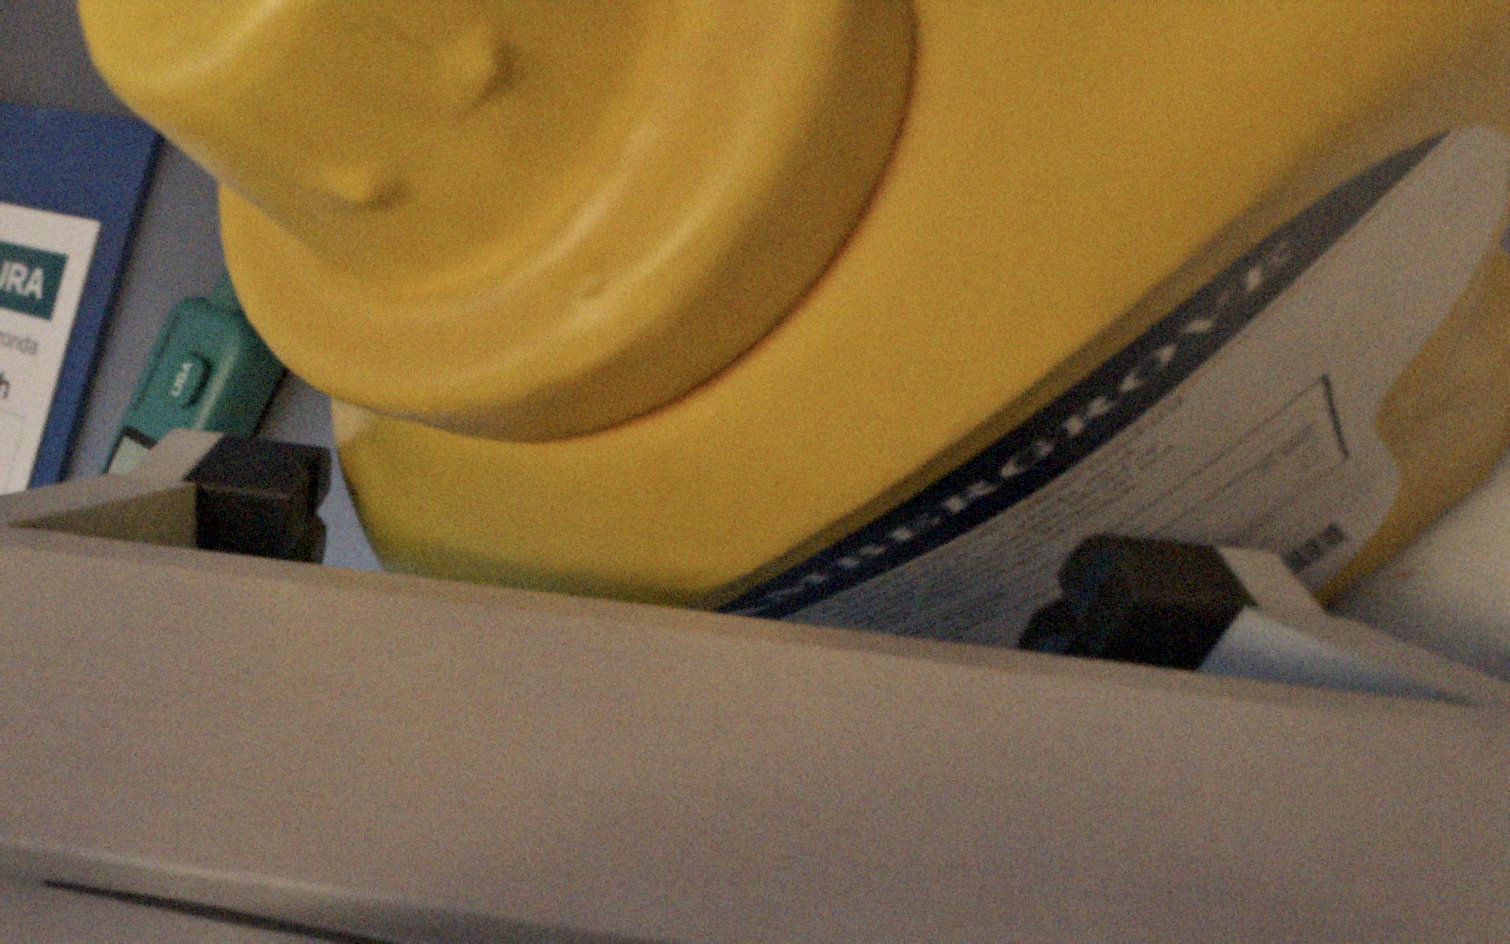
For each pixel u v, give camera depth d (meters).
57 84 0.338
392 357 0.079
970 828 0.062
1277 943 0.057
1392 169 0.086
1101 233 0.074
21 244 0.349
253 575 0.079
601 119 0.066
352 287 0.079
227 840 0.058
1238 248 0.082
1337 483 0.141
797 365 0.078
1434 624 0.180
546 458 0.089
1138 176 0.073
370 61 0.059
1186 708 0.072
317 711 0.067
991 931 0.056
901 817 0.063
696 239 0.067
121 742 0.064
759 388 0.080
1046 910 0.058
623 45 0.064
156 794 0.061
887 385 0.079
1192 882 0.060
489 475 0.094
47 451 0.356
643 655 0.074
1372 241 0.094
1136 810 0.064
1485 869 0.062
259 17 0.057
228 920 0.058
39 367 0.351
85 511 0.105
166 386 0.300
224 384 0.295
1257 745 0.069
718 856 0.059
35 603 0.075
